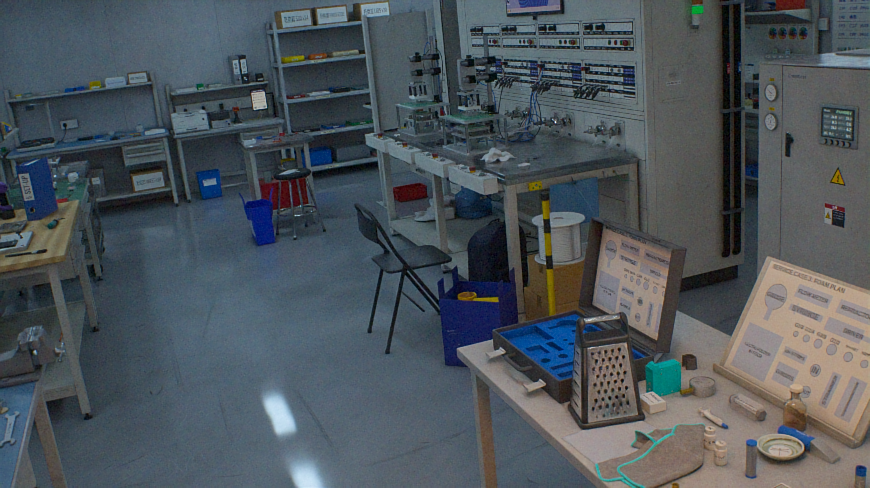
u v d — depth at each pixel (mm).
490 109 5270
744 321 2096
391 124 7668
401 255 4612
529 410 2017
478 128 5195
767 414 1881
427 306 5089
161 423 3886
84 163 6932
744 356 2058
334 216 7629
